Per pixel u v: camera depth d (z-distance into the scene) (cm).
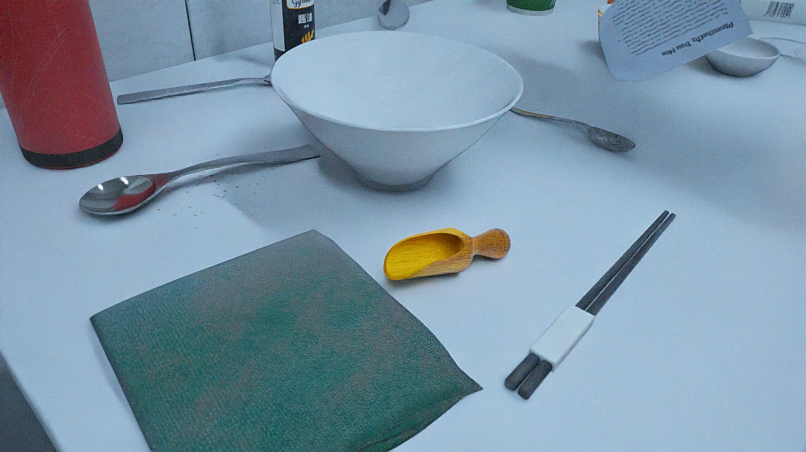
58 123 46.0
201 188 47.2
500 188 49.2
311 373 32.3
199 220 43.8
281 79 45.5
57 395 31.1
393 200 47.1
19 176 47.4
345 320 35.5
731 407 32.5
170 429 29.3
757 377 34.3
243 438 28.9
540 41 78.8
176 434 29.1
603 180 51.0
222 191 47.0
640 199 48.9
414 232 43.9
